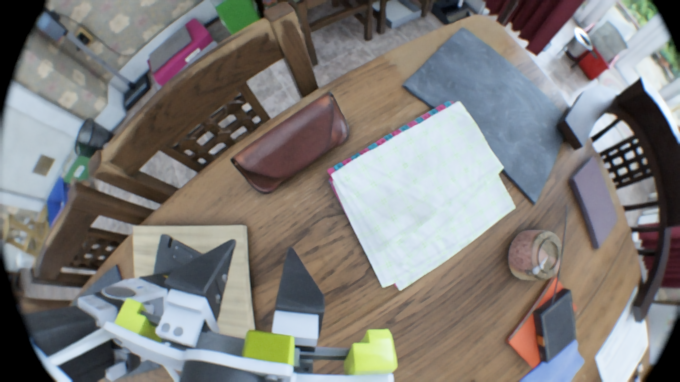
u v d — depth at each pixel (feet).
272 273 1.026
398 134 1.087
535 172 1.061
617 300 0.878
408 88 1.169
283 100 3.920
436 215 1.016
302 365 0.372
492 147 1.093
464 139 1.066
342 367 0.931
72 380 0.193
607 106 1.016
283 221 1.073
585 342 0.850
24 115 1.631
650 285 0.746
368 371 0.307
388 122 1.148
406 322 0.967
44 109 2.006
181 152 1.144
